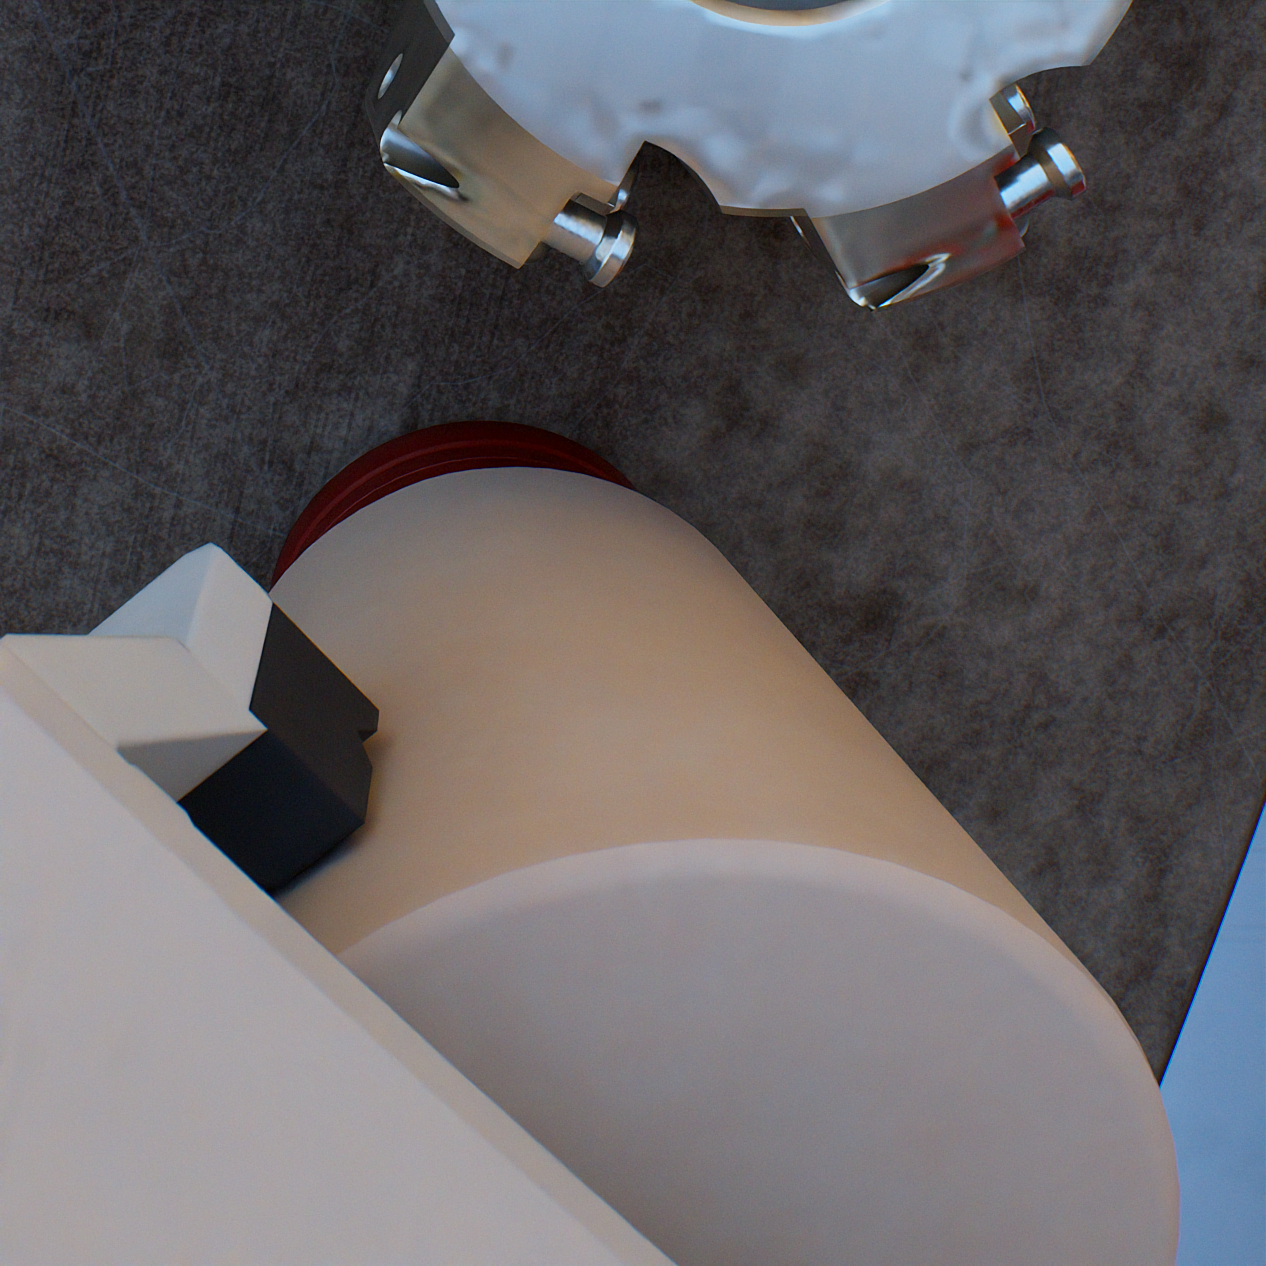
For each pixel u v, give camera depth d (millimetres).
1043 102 242
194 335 239
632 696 157
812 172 194
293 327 240
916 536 250
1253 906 379
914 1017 137
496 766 148
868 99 193
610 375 244
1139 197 245
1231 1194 390
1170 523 252
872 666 252
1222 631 255
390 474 230
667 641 169
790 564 249
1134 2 241
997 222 199
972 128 195
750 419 246
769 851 135
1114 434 249
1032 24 193
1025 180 199
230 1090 95
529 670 163
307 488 243
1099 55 242
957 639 252
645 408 245
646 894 134
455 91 191
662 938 134
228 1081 95
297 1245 91
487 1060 135
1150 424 250
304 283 239
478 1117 109
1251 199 246
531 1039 135
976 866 144
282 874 146
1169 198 245
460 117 192
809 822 138
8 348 238
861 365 246
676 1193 138
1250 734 258
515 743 151
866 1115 138
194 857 106
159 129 235
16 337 238
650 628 171
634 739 149
